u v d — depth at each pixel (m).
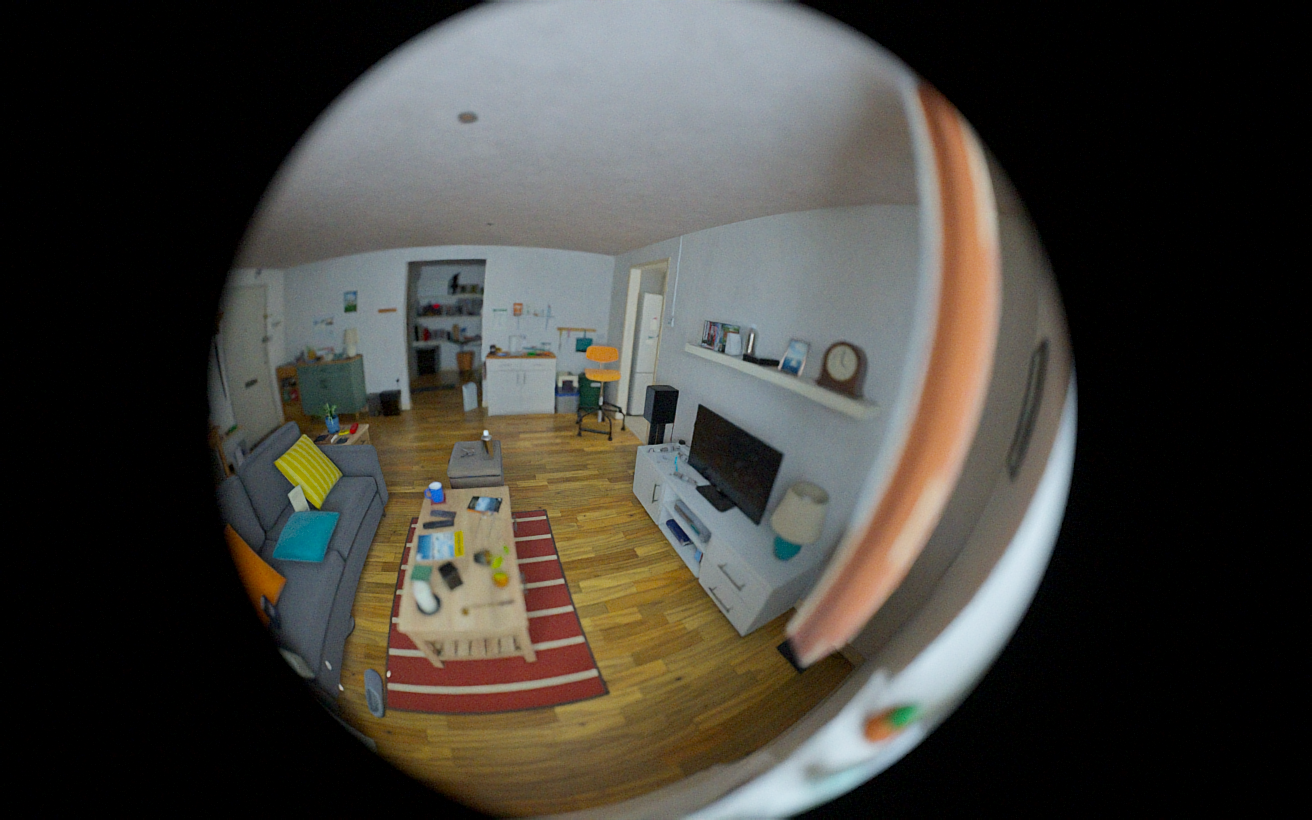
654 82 0.544
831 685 0.897
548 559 1.736
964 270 0.241
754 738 0.704
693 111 0.684
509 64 0.403
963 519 0.679
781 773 0.201
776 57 0.331
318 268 2.233
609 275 4.207
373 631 0.847
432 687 0.729
